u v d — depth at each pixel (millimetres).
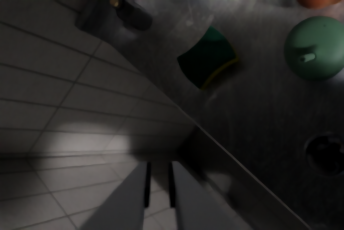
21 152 732
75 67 673
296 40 423
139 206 104
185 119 1304
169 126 1235
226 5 561
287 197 499
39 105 673
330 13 488
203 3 580
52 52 605
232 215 1290
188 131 1426
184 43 592
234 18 553
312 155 407
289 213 1317
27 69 592
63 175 793
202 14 579
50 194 708
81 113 791
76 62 665
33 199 663
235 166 1424
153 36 622
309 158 413
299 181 493
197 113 572
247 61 538
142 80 884
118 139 1014
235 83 545
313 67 415
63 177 787
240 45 545
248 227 1296
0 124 633
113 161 1015
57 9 552
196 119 572
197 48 550
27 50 564
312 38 413
